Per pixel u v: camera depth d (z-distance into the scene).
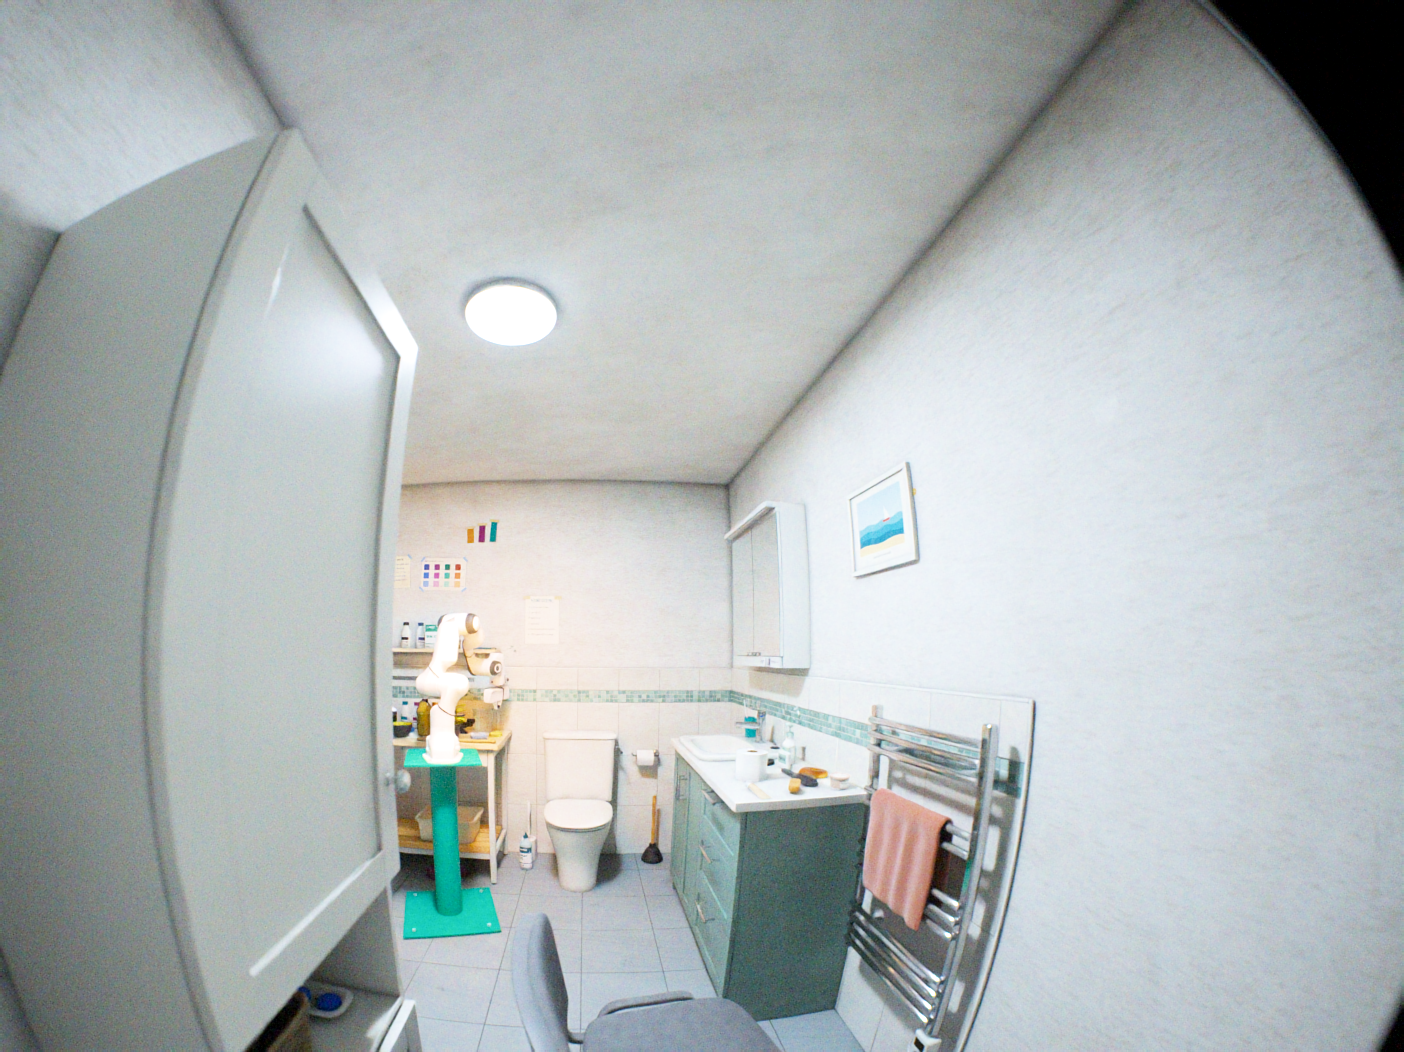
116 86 0.218
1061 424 0.626
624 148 0.744
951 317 0.870
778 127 0.639
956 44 0.325
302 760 0.443
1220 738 0.338
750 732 2.293
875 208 0.799
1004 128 0.456
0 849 0.248
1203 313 0.273
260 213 0.272
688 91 0.586
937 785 1.027
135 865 0.248
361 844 0.563
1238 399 0.263
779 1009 1.318
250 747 0.359
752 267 1.098
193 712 0.284
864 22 0.354
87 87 0.180
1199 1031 0.225
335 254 0.408
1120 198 0.325
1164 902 0.378
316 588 0.476
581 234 1.020
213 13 0.266
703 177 0.808
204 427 0.276
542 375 1.756
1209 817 0.336
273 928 0.356
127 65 0.209
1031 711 0.741
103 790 0.250
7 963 0.244
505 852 2.851
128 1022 0.243
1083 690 0.620
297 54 0.423
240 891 0.321
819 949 1.325
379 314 0.540
